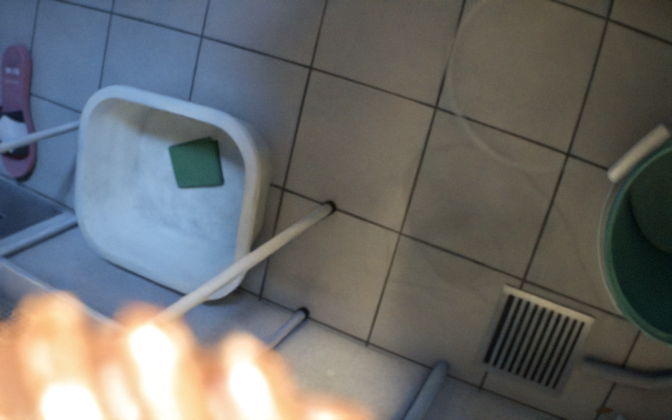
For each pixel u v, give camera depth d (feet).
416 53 3.239
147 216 4.070
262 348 3.412
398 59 3.281
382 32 3.274
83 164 3.661
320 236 3.700
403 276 3.577
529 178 3.190
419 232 3.479
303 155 3.611
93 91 4.040
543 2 2.939
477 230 3.359
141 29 3.790
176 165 3.873
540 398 3.458
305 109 3.537
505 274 3.361
